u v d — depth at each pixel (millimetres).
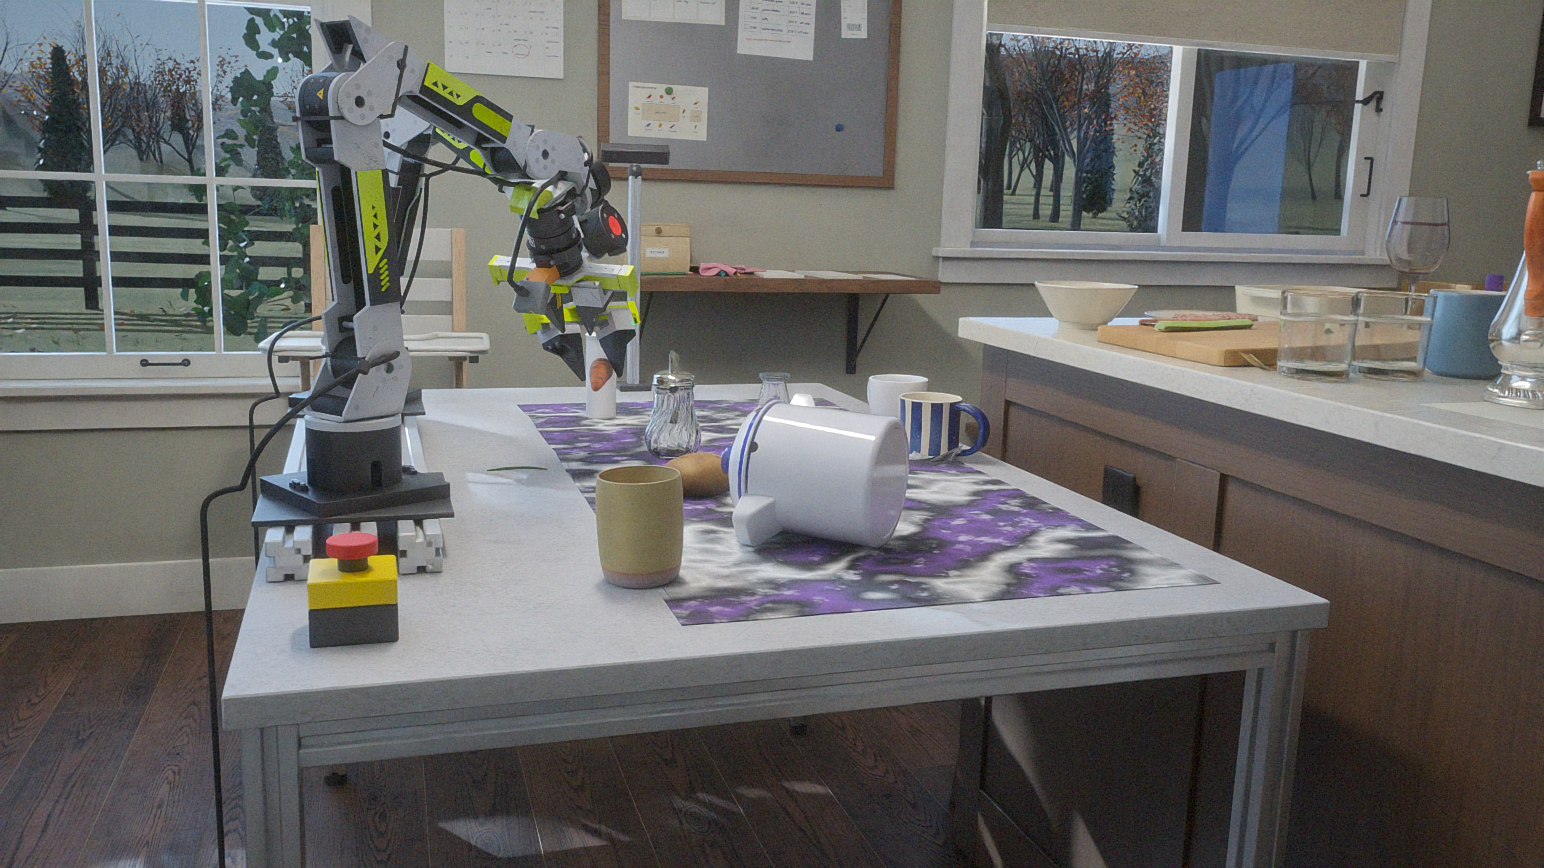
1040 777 1890
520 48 3211
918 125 3574
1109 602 1162
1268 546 1385
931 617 1104
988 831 2043
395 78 1225
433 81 1261
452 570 1197
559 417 2026
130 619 3146
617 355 1670
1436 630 1164
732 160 3421
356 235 1276
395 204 1738
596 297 1500
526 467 1643
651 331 3454
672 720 1008
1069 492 1609
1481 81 4126
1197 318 1723
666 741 2538
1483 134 4167
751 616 1088
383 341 1255
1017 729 1956
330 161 1208
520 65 3218
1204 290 3957
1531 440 1043
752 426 1304
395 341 1266
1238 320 1690
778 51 3403
